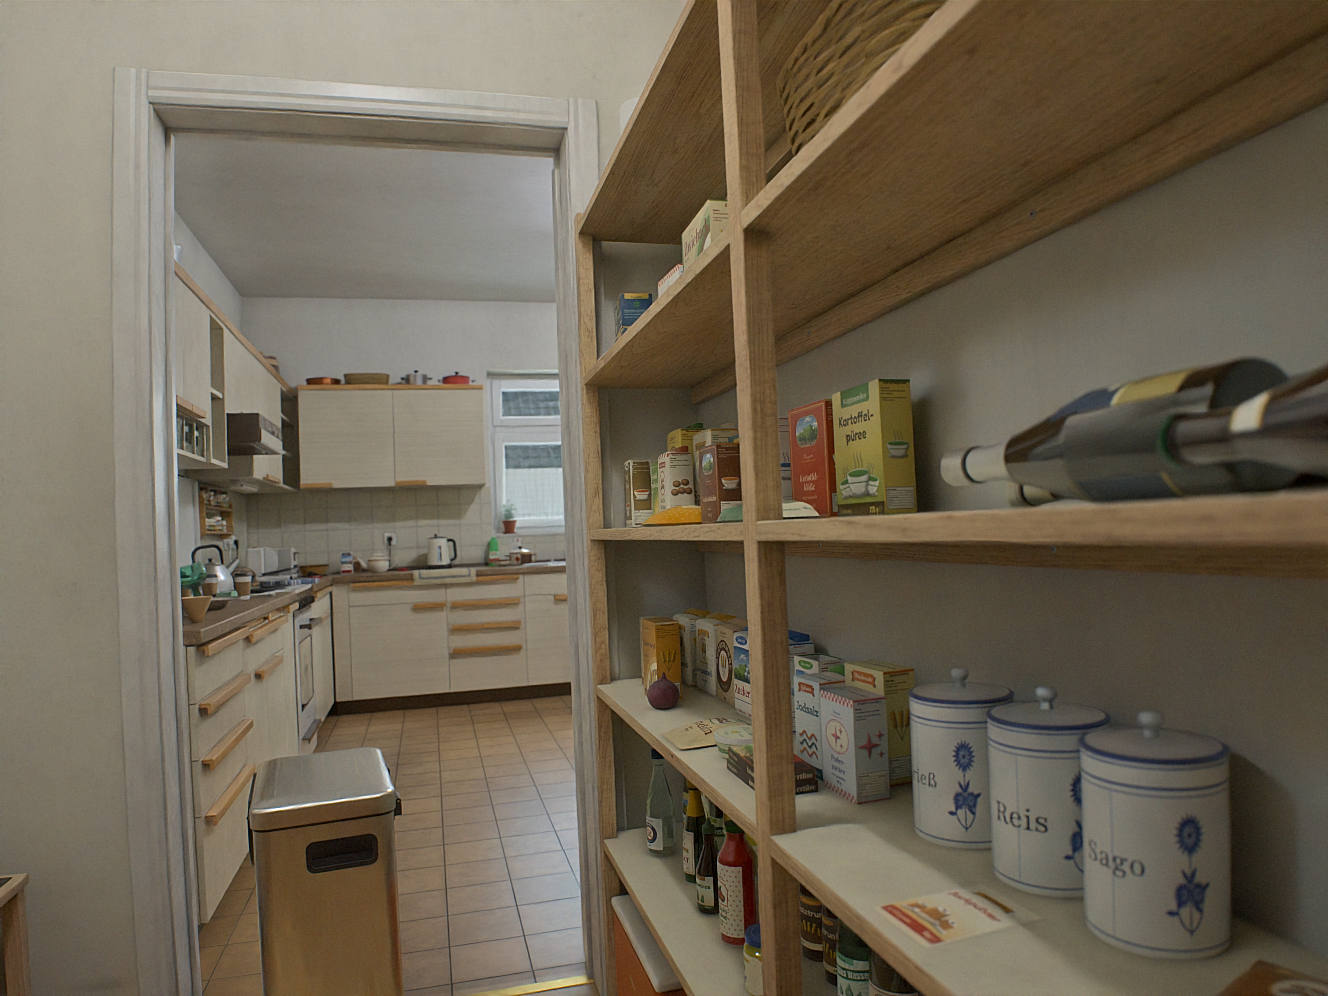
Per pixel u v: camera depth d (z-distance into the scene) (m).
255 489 4.956
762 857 0.962
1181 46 0.593
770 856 0.943
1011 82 0.643
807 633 1.517
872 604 1.289
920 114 0.693
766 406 0.960
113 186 1.741
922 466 1.145
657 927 1.476
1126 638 0.810
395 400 5.703
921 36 0.602
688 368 1.793
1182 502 0.407
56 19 1.733
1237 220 0.677
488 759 4.170
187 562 4.130
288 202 4.200
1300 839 0.639
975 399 1.028
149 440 1.750
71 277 1.728
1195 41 0.586
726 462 1.356
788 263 1.091
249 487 4.789
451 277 5.594
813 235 0.986
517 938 2.286
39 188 1.716
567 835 3.073
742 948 1.386
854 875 0.825
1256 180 0.658
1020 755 0.768
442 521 6.074
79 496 1.719
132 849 1.705
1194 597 0.733
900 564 1.208
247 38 1.836
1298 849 0.641
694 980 1.292
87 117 1.745
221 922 2.422
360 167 3.850
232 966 2.160
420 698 5.493
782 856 0.908
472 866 2.809
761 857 0.966
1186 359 0.733
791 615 1.583
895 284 1.148
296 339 5.857
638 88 2.071
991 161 0.791
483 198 4.295
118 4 1.766
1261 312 0.661
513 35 1.994
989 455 0.721
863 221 0.945
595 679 1.927
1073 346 0.866
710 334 1.482
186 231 4.415
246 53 1.834
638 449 2.038
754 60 0.973
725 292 1.216
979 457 0.736
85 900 1.691
